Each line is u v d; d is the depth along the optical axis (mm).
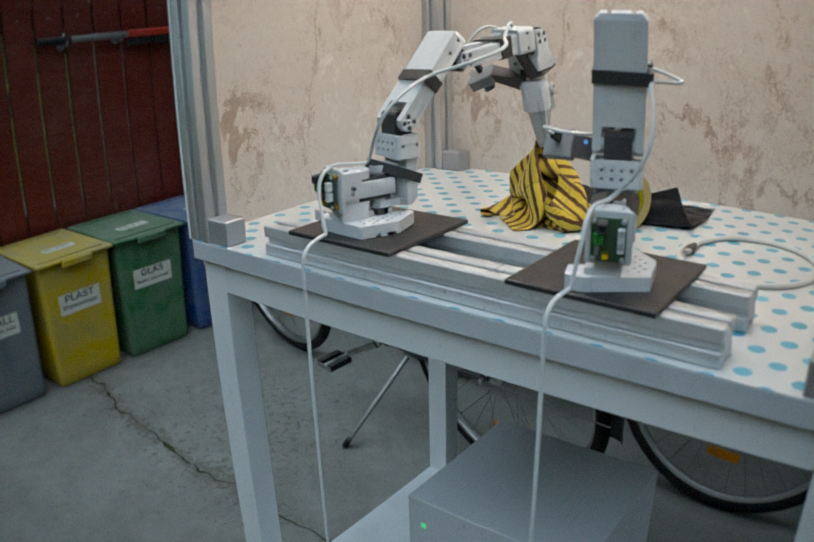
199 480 2026
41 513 1857
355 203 887
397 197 922
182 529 1819
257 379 1137
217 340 1106
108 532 1796
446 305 798
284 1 1098
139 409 2402
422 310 817
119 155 2962
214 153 1008
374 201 908
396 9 1305
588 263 709
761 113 1075
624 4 1160
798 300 778
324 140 1230
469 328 784
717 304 720
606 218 664
